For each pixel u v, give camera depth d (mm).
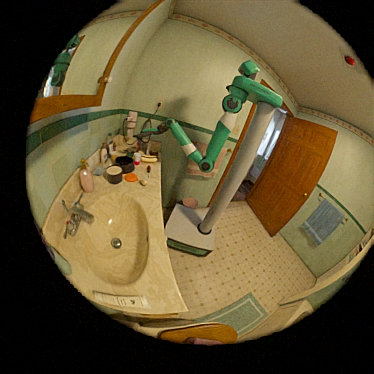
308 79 679
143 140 881
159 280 163
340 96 402
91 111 280
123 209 407
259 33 433
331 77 322
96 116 334
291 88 1151
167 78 721
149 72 627
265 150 2921
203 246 785
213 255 942
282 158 1612
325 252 506
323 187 1006
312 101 1038
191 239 819
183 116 952
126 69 431
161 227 360
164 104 832
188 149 680
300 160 1276
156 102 791
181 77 759
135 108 741
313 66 420
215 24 472
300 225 1189
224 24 448
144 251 284
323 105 876
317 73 463
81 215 142
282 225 1271
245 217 1743
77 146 228
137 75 595
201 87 870
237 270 783
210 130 1110
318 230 815
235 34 579
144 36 311
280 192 1512
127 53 306
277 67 875
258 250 1099
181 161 1160
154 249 262
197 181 1375
